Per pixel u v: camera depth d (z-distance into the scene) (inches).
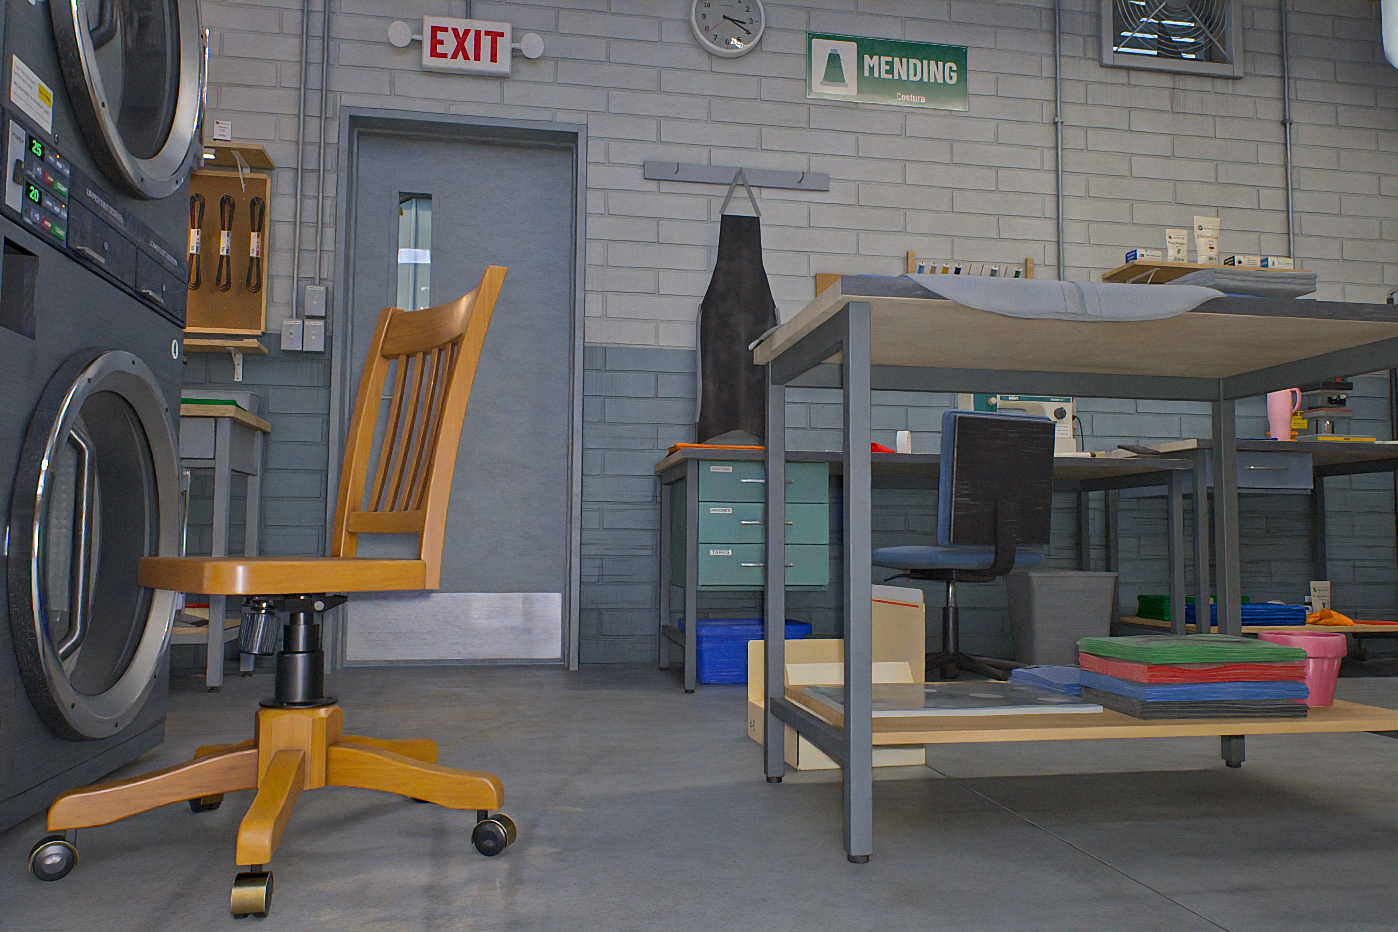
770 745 82.06
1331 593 177.64
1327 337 73.57
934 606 165.17
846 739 62.40
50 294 66.94
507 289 162.98
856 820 61.37
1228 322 68.91
